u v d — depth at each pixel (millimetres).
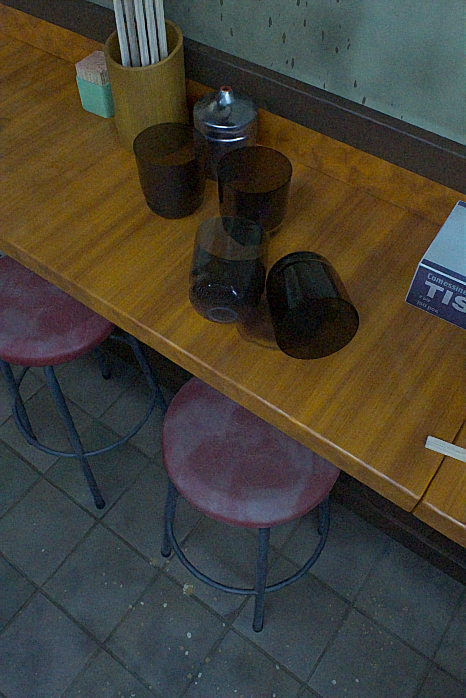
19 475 1468
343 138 676
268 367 564
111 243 661
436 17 538
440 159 617
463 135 602
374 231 674
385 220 685
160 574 1331
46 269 648
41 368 1656
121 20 647
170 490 1019
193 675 1211
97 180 725
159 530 1389
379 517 1339
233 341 582
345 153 691
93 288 622
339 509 1420
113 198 706
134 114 701
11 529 1387
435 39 553
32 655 1228
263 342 581
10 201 702
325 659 1227
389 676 1208
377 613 1282
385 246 660
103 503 1406
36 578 1321
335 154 701
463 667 1218
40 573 1328
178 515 1410
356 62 620
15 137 778
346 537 1380
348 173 709
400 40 574
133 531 1387
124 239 665
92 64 762
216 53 715
